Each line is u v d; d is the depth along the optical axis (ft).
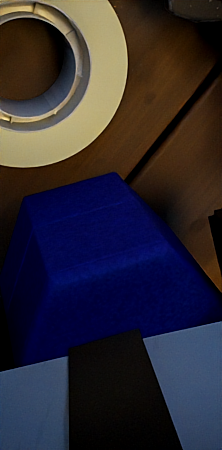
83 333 0.516
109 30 0.533
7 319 0.600
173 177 0.681
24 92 0.601
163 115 0.647
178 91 0.640
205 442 0.255
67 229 0.560
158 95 0.637
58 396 0.320
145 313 0.523
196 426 0.266
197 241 0.725
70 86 0.550
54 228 0.567
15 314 0.574
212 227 0.554
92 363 0.341
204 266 0.742
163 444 0.240
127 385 0.301
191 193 0.695
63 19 0.549
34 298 0.523
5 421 0.310
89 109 0.558
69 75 0.563
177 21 0.609
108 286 0.504
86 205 0.597
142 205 0.599
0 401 0.333
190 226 0.713
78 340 0.518
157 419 0.260
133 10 0.594
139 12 0.596
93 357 0.350
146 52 0.614
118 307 0.514
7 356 0.588
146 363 0.321
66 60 0.579
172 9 0.512
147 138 0.654
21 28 0.575
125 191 0.608
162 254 0.505
